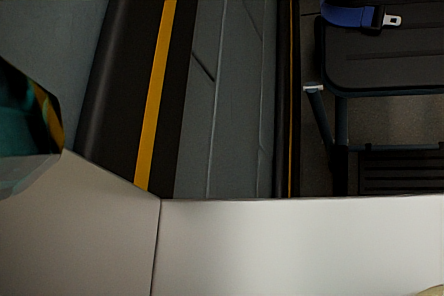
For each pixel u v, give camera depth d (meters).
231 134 0.614
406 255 0.239
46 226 0.198
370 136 1.144
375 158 0.953
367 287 0.240
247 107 0.700
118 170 0.294
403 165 0.923
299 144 1.185
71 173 0.219
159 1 0.366
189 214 0.302
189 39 0.426
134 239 0.274
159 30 0.363
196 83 0.502
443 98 1.103
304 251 0.263
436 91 0.649
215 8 0.577
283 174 0.833
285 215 0.277
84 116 0.280
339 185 0.911
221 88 0.584
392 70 0.671
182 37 0.410
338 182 0.914
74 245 0.217
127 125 0.309
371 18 0.707
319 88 0.731
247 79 0.710
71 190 0.218
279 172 0.832
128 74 0.313
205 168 0.519
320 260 0.257
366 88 0.679
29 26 0.248
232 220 0.289
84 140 0.273
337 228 0.261
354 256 0.250
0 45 0.225
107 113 0.286
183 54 0.410
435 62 0.648
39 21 0.256
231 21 0.646
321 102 0.778
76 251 0.218
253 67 0.752
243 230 0.283
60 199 0.209
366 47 0.705
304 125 1.229
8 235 0.174
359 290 0.242
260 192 0.753
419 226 0.242
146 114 0.335
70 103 0.285
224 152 0.581
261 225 0.280
